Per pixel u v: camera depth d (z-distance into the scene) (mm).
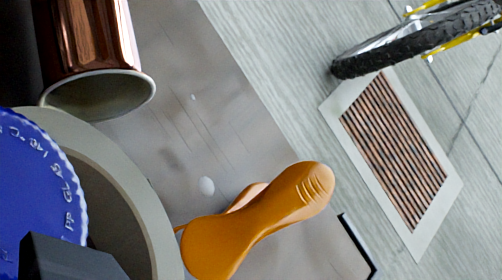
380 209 2515
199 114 560
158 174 519
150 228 461
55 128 443
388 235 2497
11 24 485
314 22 2624
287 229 578
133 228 459
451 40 2524
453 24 2335
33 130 313
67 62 455
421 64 2961
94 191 459
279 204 513
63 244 107
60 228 306
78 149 448
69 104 485
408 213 2593
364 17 2823
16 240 293
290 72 2458
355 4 2814
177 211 519
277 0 2537
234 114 583
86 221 314
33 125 313
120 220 461
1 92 465
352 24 2760
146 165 515
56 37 460
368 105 2652
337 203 2392
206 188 540
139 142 518
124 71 452
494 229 2901
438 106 2938
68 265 105
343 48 2679
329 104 2524
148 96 478
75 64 453
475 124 3065
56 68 457
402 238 2533
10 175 300
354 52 2619
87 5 463
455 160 2889
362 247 621
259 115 600
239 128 581
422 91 2903
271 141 599
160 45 559
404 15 2509
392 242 2498
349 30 2737
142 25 554
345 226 620
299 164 531
